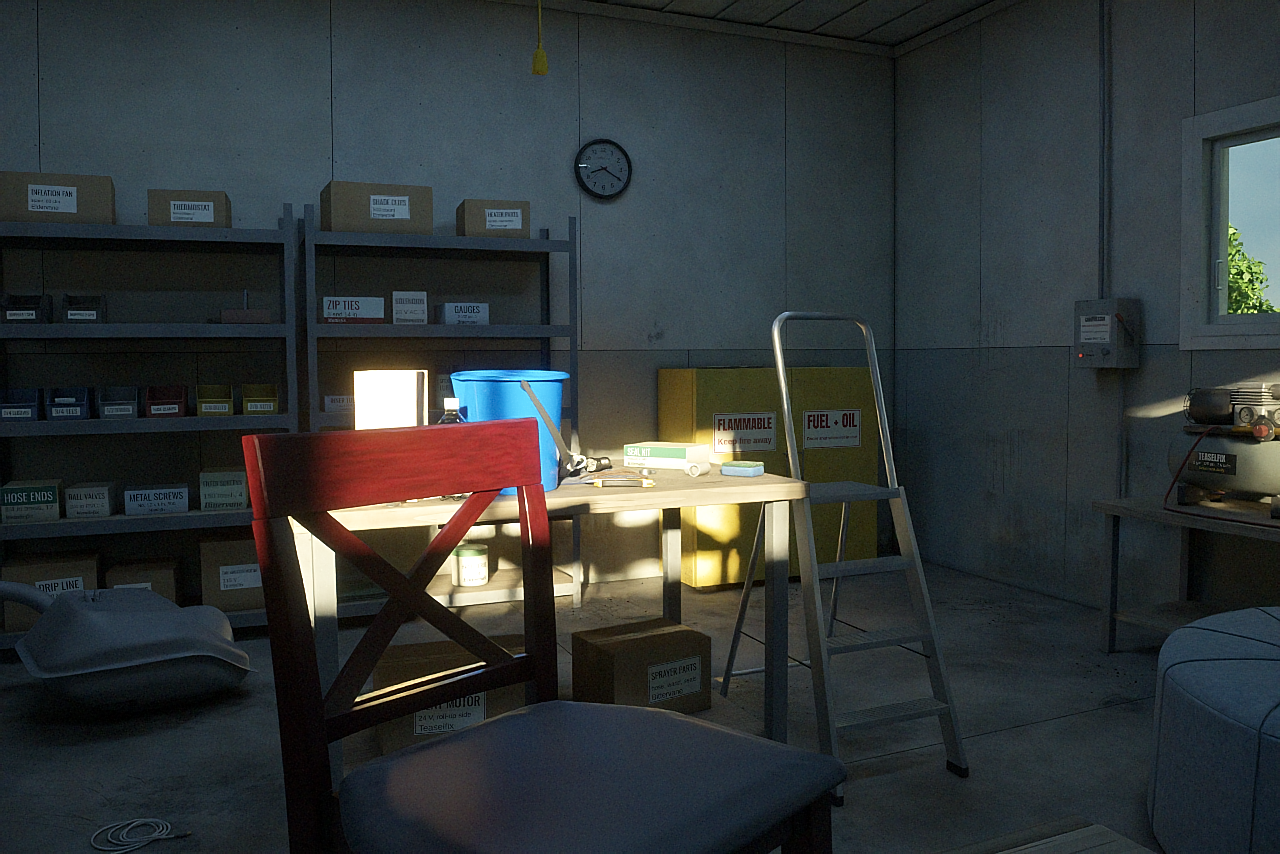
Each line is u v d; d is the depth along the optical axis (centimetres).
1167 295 407.8
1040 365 475.7
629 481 232.3
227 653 323.7
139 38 415.9
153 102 419.8
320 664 200.0
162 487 405.5
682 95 518.5
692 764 94.0
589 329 505.6
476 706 233.2
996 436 505.4
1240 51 371.4
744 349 541.8
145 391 425.6
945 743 273.4
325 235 409.1
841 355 567.0
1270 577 368.7
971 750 286.7
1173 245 404.0
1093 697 329.6
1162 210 408.2
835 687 345.4
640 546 523.9
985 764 276.4
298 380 450.9
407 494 109.9
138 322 422.9
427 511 203.2
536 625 118.5
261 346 443.7
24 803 251.2
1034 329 478.5
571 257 452.2
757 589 496.8
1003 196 494.3
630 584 510.6
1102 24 426.2
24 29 398.2
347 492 103.7
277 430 448.5
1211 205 391.6
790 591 491.6
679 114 518.5
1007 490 499.2
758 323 544.3
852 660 376.5
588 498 217.0
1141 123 415.8
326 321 420.2
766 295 545.3
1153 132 410.4
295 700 94.7
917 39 548.4
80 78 407.9
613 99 503.5
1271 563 368.2
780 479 245.1
